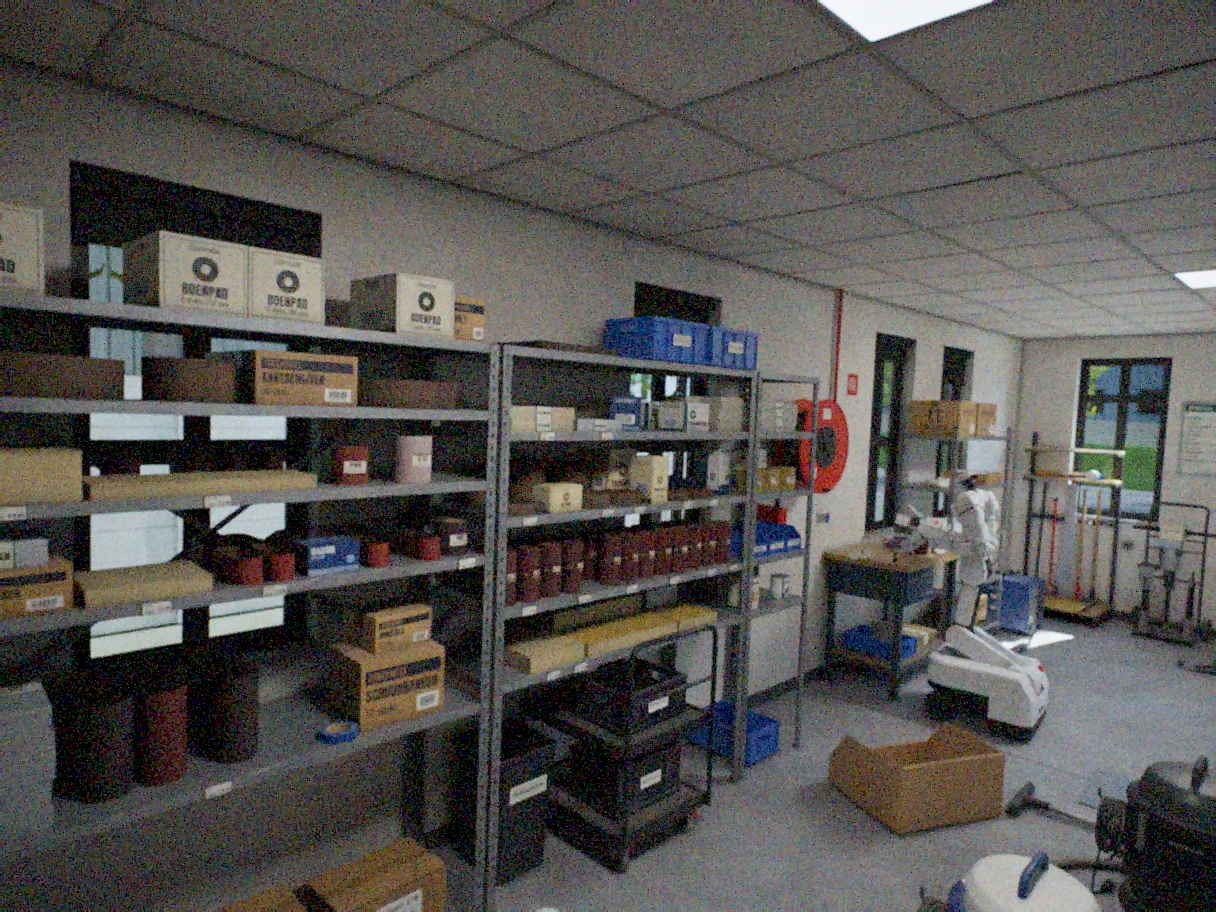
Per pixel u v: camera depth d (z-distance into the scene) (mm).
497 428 2669
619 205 3240
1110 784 3977
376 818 2984
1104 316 6078
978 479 6343
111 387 1917
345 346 2728
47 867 2242
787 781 3864
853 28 1700
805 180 2804
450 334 2513
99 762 1953
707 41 1775
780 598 4146
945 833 3449
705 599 4088
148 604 1918
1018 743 4441
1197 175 2620
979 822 3556
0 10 1791
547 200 3197
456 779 3240
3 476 1718
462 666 2920
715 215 3340
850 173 2708
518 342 2896
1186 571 7007
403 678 2494
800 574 5122
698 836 3337
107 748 1958
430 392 2486
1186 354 6978
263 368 2100
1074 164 2542
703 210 3272
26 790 1799
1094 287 4788
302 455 2775
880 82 1967
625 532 3302
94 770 1952
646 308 3969
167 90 2204
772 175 2756
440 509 2939
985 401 7303
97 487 1843
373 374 2840
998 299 5392
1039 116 2156
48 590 1802
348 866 2714
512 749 3270
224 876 2594
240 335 2477
